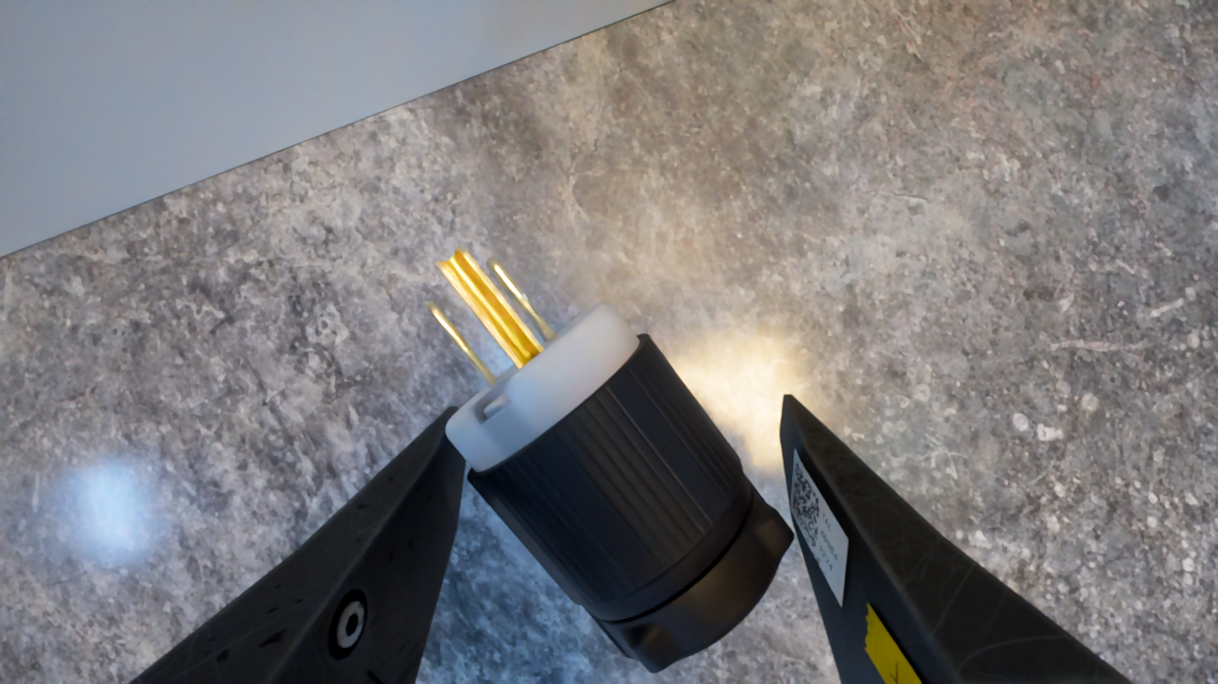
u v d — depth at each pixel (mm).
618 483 94
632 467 95
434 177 234
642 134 232
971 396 222
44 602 232
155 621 230
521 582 225
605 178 231
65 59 161
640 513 95
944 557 78
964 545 219
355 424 231
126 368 235
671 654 100
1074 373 221
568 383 95
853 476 93
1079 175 224
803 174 228
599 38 234
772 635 220
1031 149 225
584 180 232
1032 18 228
